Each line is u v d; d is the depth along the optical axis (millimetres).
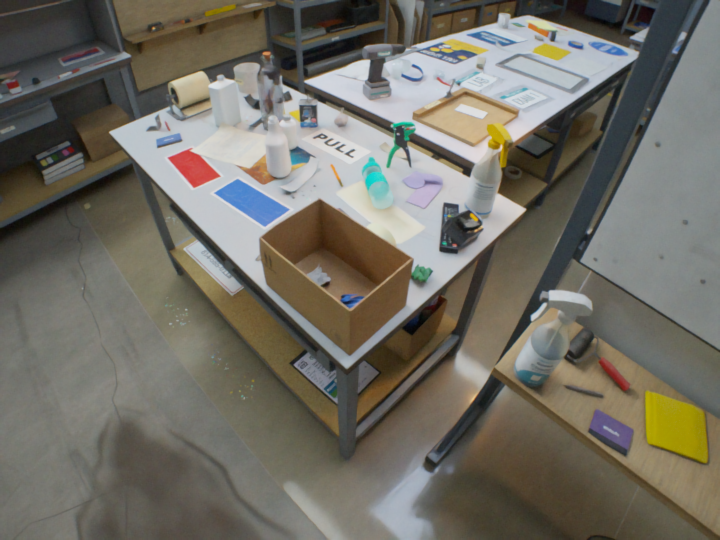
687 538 1334
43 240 2432
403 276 909
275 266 950
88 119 2646
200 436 1633
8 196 2412
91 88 2813
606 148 798
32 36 2312
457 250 1139
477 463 1580
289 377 1632
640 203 776
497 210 1289
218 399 1756
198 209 1266
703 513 728
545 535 1370
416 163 1461
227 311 1851
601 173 834
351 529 1402
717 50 552
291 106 1760
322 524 1412
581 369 983
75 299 2107
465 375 1867
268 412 1725
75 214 2616
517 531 1386
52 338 1922
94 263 2301
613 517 1400
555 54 2431
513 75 2112
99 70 2225
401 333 1589
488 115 1711
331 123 1654
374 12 3982
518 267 2347
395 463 1584
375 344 946
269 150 1307
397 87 1921
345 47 4392
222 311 1850
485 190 1177
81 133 2506
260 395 1780
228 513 1422
